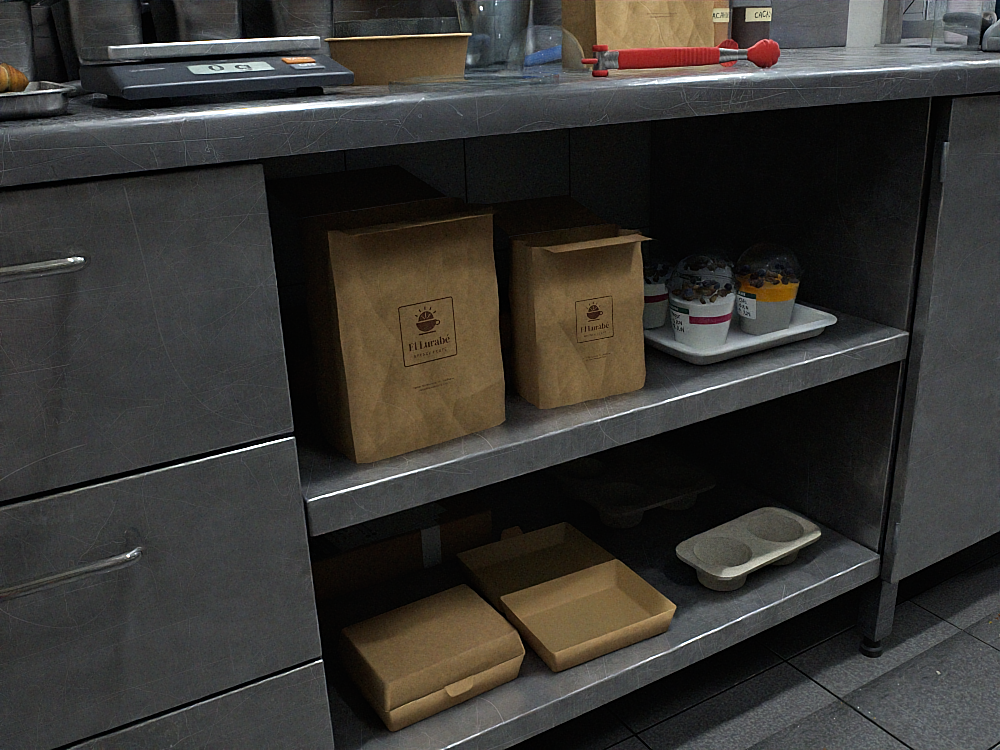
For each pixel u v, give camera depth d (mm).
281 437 804
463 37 920
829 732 1303
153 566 772
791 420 1480
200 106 707
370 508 886
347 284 867
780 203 1407
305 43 815
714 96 918
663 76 890
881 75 1033
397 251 888
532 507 1545
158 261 704
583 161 1582
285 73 755
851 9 1801
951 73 1094
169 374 733
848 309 1336
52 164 636
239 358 759
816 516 1475
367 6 1299
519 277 1031
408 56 886
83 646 759
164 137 669
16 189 641
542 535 1418
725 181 1498
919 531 1370
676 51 935
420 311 913
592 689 1123
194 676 821
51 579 685
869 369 1223
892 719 1322
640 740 1307
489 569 1369
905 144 1198
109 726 792
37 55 1109
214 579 804
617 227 1081
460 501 1437
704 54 951
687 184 1578
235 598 820
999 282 1293
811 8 1723
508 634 1107
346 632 1119
